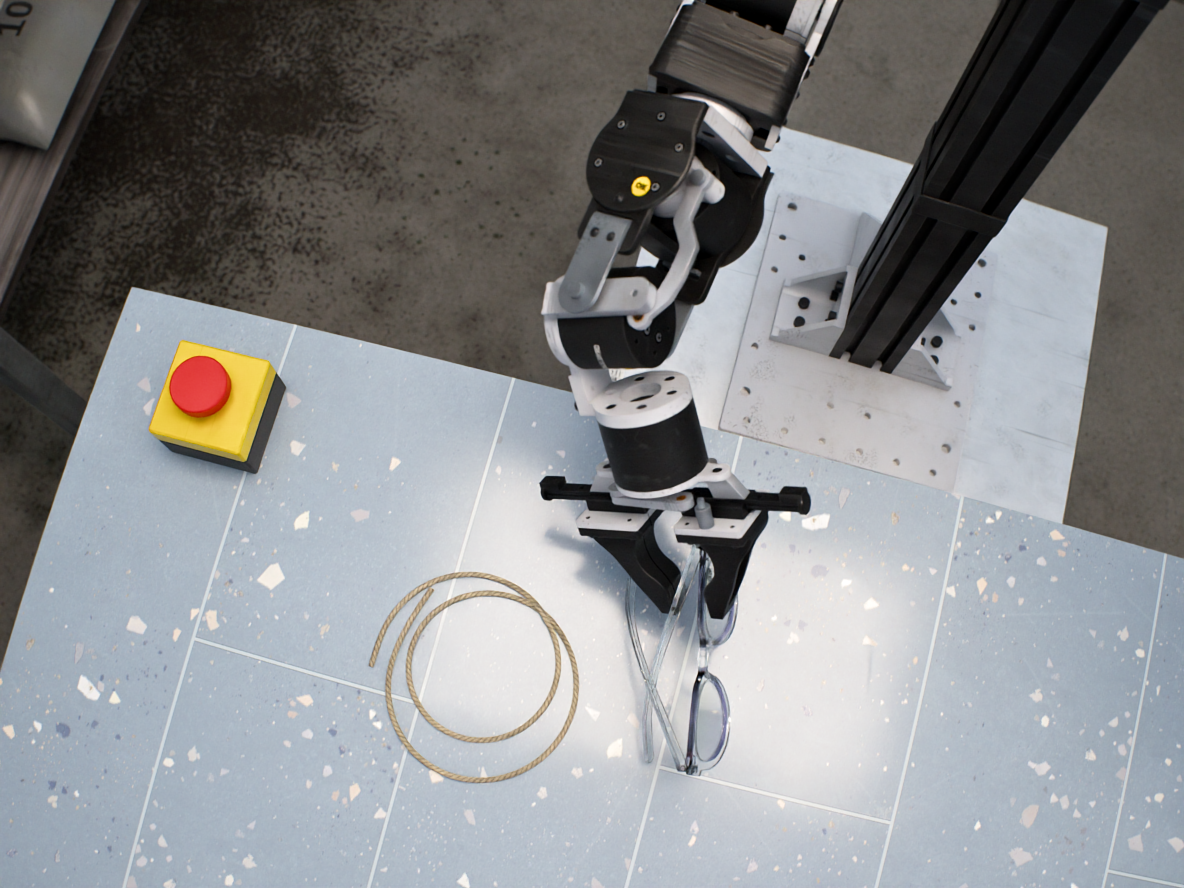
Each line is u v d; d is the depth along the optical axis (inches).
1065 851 31.88
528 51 67.27
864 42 68.17
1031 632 33.09
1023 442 43.87
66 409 51.93
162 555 32.77
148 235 64.30
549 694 32.22
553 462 33.64
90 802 31.32
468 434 33.73
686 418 26.97
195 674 32.14
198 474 33.26
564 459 33.67
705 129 25.21
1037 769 32.32
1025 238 45.59
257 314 63.51
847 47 68.05
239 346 34.05
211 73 66.51
